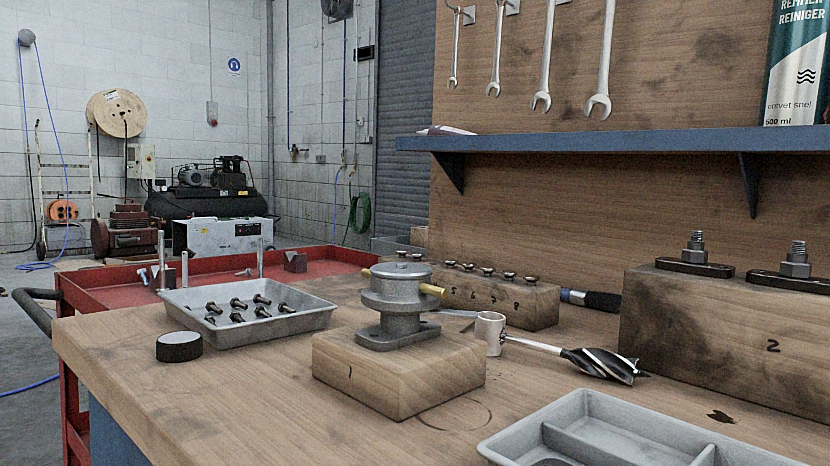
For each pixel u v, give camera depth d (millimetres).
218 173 6989
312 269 1448
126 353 563
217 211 6720
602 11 828
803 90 587
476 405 464
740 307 490
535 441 388
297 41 6914
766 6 679
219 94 7255
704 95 734
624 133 695
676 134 650
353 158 6257
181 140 6971
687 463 379
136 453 523
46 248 5410
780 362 471
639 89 796
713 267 534
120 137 6159
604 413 430
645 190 799
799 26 584
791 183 672
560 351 551
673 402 485
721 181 727
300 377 512
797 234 671
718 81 721
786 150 574
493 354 583
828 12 574
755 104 693
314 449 385
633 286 558
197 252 5352
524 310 679
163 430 408
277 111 7390
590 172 859
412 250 1488
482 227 1025
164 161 6852
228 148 7430
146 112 6314
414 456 380
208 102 7102
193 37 6933
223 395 469
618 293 840
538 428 392
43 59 5861
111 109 6056
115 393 490
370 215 6036
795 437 430
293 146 7024
